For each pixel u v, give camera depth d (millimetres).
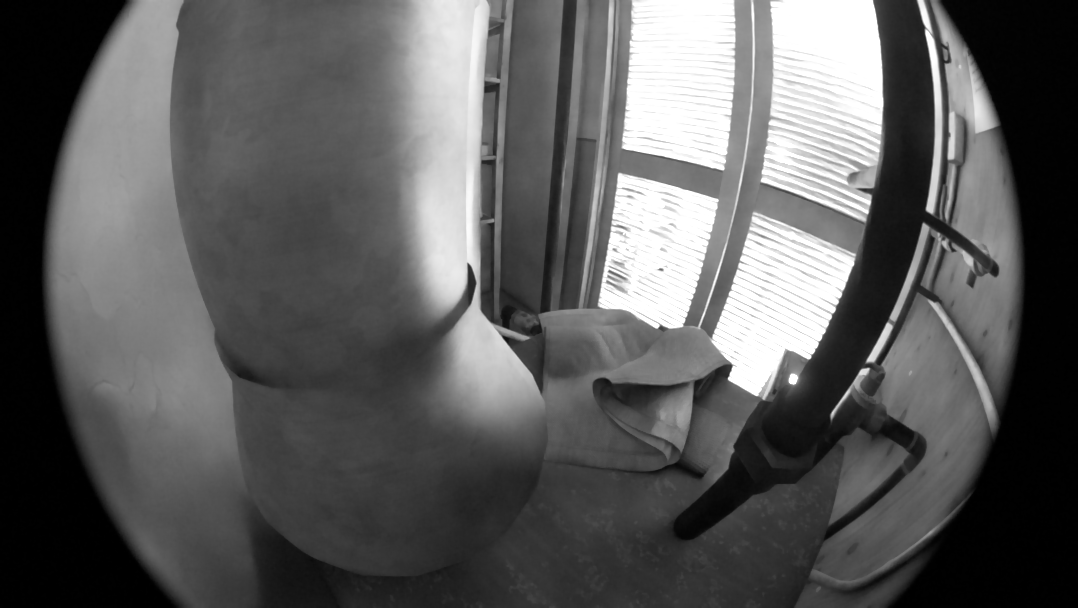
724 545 172
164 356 136
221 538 89
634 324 418
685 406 299
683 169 1112
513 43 1491
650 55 1049
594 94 1252
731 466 153
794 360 805
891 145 57
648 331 411
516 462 128
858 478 274
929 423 133
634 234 1397
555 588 157
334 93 52
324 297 70
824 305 2225
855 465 318
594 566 176
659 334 409
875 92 410
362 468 83
